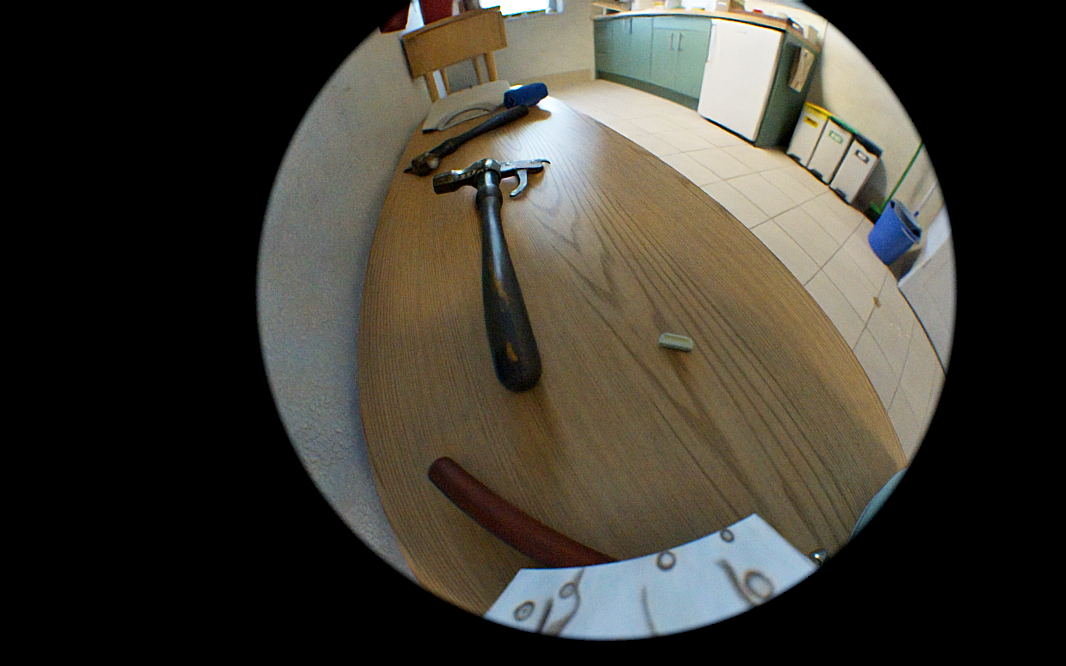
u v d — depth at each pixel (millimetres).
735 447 111
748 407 124
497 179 223
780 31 649
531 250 192
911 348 509
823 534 64
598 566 63
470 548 75
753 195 972
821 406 117
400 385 128
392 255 197
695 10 891
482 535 82
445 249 197
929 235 539
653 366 141
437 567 61
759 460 105
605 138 310
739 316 158
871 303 646
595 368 141
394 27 229
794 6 558
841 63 632
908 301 638
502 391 132
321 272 125
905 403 398
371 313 159
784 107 1088
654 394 132
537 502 98
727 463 107
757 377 133
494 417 123
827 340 143
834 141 917
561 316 160
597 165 264
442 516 84
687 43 1194
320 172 125
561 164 268
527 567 73
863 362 523
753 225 854
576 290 171
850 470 85
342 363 125
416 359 140
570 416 126
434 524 80
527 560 76
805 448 103
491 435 117
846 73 654
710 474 104
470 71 1721
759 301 164
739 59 956
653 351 146
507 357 117
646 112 1578
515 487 102
